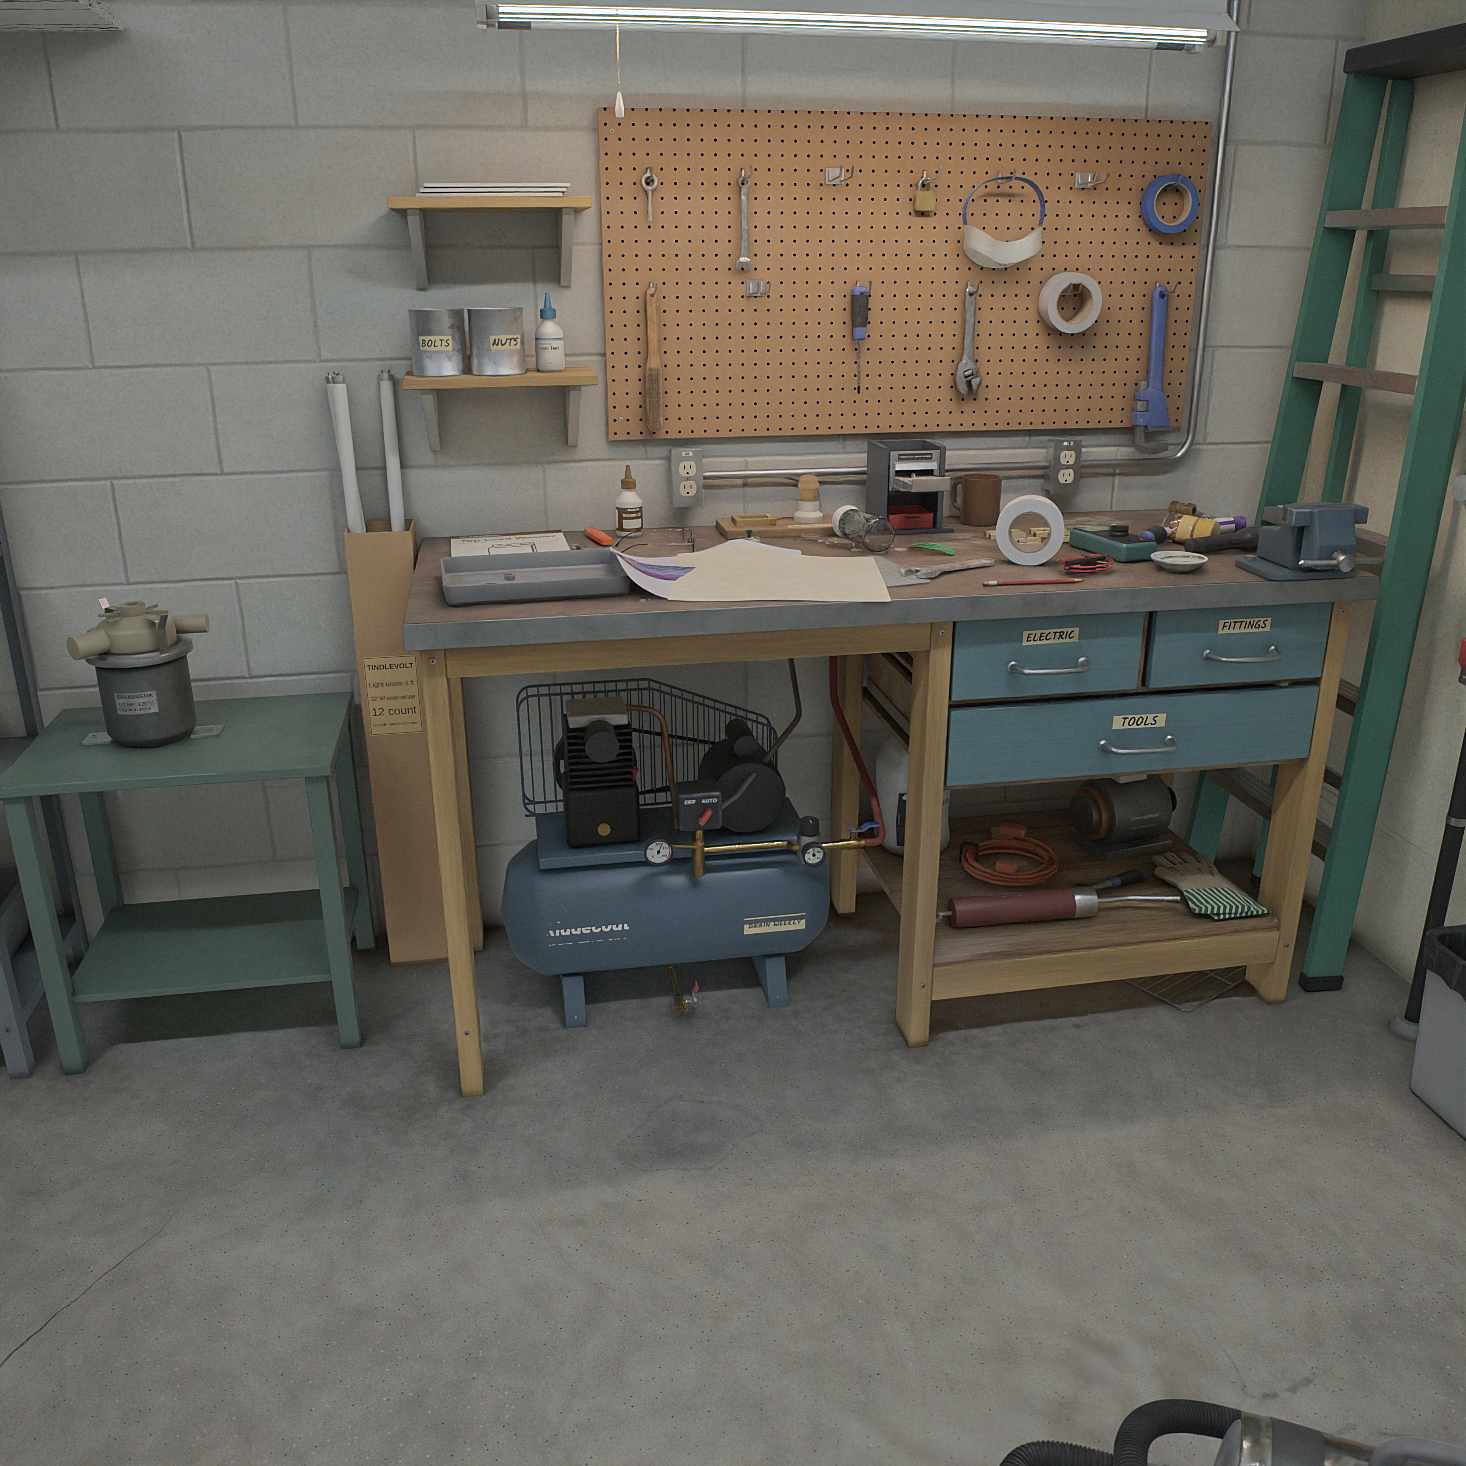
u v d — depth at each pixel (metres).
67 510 2.379
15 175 2.174
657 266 2.403
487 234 2.350
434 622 1.928
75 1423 1.603
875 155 2.404
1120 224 2.532
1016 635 2.140
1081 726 2.222
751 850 2.447
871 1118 2.200
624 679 2.540
